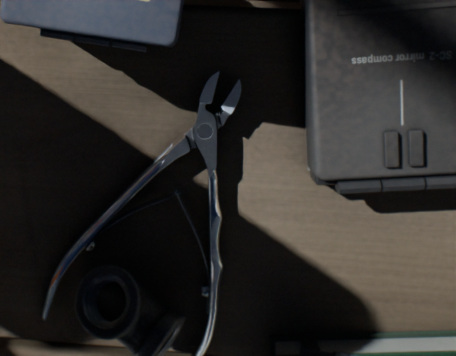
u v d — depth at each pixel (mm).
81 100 210
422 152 184
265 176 208
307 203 208
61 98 210
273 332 216
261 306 215
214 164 200
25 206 218
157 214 213
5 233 220
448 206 204
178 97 206
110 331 185
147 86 207
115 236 216
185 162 210
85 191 215
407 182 188
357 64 183
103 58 207
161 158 203
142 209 214
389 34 181
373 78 183
